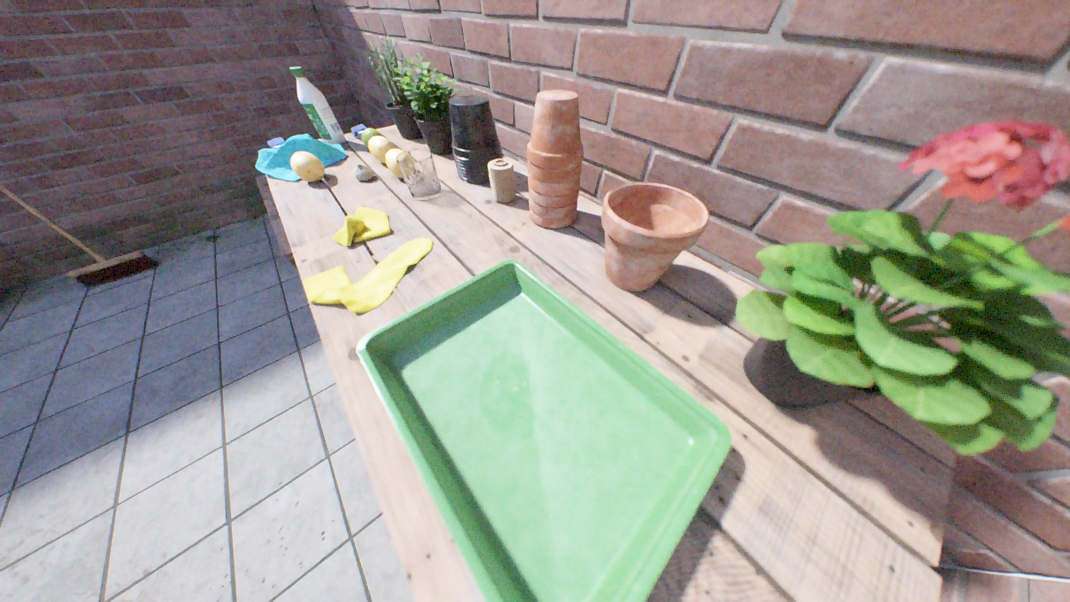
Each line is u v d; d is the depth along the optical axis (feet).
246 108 5.553
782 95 1.070
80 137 4.517
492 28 2.059
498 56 2.167
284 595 2.436
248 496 2.931
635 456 0.924
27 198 4.512
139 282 5.102
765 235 1.364
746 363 1.143
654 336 1.275
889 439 0.977
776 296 0.881
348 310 1.356
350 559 2.611
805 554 0.767
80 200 4.884
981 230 0.867
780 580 0.732
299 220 1.895
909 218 0.674
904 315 1.113
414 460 0.778
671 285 1.507
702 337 1.275
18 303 4.704
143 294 4.899
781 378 0.962
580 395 1.066
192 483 2.990
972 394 0.565
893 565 0.750
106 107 4.517
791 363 0.895
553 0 1.585
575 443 0.949
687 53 1.234
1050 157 0.465
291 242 1.722
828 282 0.774
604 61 1.543
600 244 1.771
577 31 1.582
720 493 0.867
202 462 3.131
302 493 2.959
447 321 1.286
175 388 3.726
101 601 2.369
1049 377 0.904
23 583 2.415
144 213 5.479
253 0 4.844
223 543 2.664
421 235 1.791
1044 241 0.788
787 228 1.278
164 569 2.523
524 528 0.792
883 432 0.994
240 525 2.763
